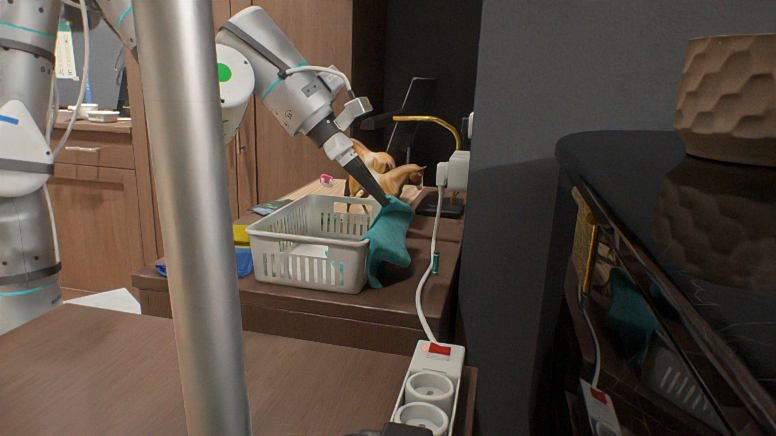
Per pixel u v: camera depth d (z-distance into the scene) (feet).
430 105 6.912
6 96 2.591
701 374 0.430
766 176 1.199
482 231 2.899
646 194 0.946
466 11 6.506
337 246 2.502
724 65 1.321
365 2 5.706
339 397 1.810
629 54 2.500
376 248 2.537
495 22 2.605
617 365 0.796
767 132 1.277
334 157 2.619
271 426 1.649
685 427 0.517
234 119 2.658
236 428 0.476
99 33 7.807
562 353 1.348
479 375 3.133
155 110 0.394
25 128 2.641
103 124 6.459
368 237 2.513
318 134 2.681
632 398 0.702
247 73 2.497
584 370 1.043
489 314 3.016
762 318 0.447
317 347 2.137
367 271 2.676
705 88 1.383
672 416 0.554
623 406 0.741
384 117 3.992
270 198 6.109
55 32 2.735
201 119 0.400
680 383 0.541
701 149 1.443
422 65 6.803
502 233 2.875
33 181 2.716
